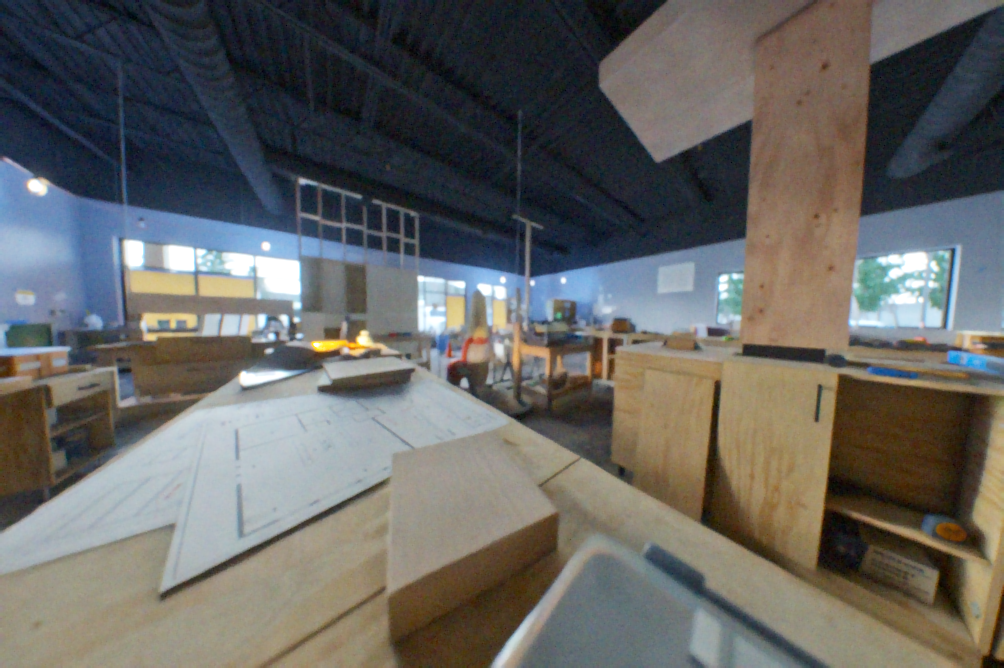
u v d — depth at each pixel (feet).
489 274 32.615
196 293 16.553
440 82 10.365
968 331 11.723
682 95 4.991
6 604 0.500
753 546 3.543
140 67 8.231
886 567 2.767
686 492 3.973
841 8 3.249
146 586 0.553
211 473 0.961
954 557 2.604
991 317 11.255
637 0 7.592
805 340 3.634
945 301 12.408
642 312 24.855
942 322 12.523
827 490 3.197
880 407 3.087
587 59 7.919
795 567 3.203
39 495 4.392
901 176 11.594
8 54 9.041
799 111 3.608
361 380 2.270
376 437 1.285
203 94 7.986
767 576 0.600
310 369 2.917
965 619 2.360
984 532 2.276
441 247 27.878
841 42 3.267
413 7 7.891
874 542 2.883
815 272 3.540
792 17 3.617
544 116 12.180
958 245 11.898
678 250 22.115
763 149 3.937
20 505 4.139
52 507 0.764
